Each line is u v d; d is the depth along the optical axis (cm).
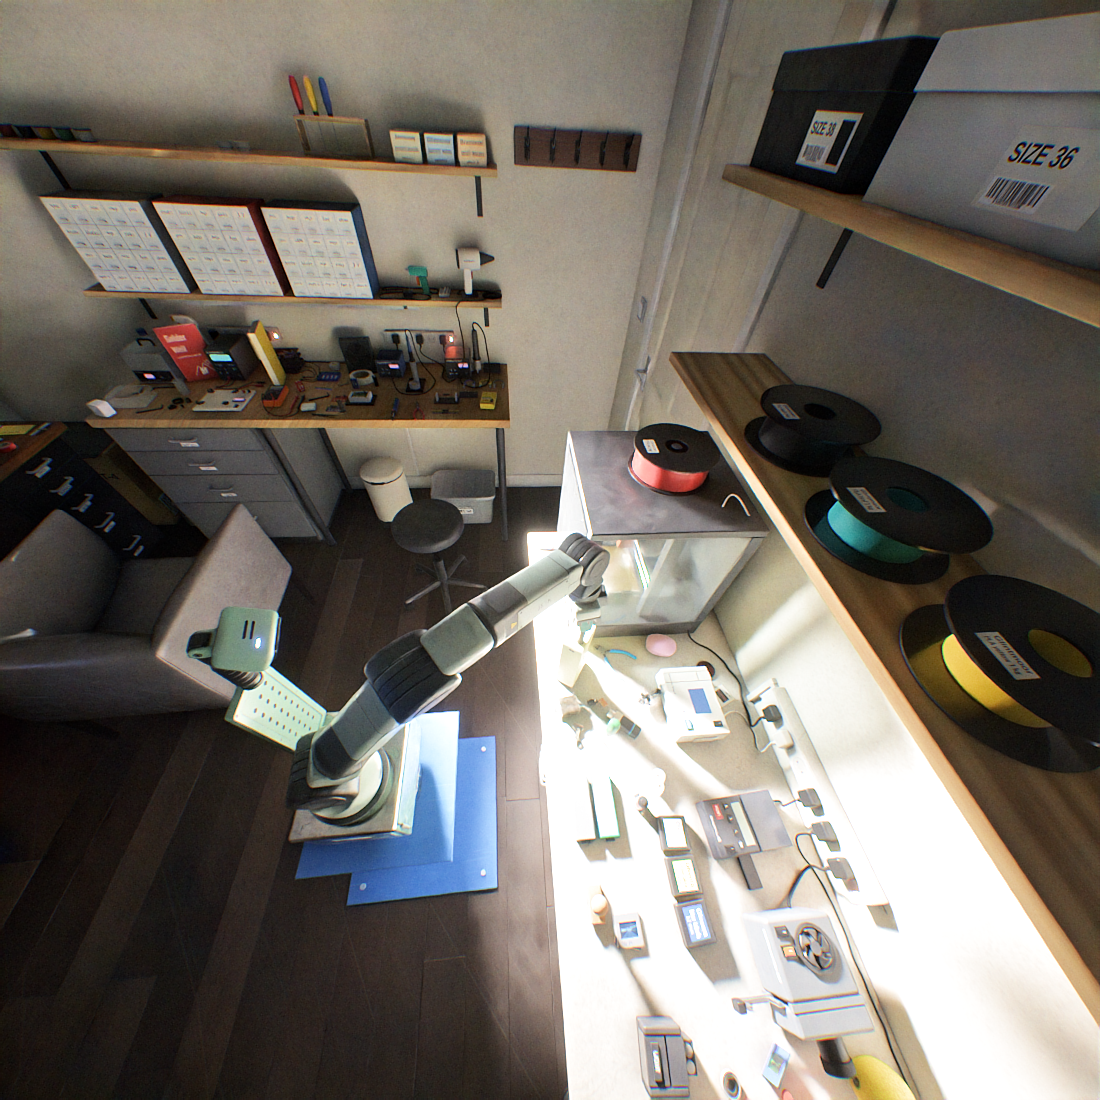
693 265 131.9
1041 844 33.0
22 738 160.8
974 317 53.5
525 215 163.7
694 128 124.6
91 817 145.3
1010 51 32.5
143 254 150.7
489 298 174.8
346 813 72.7
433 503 181.5
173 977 120.8
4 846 138.7
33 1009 115.4
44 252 160.9
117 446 205.2
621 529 80.1
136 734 163.9
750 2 97.8
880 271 66.5
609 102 141.0
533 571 58.4
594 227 168.6
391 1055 113.3
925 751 38.8
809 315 82.1
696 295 129.9
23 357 190.6
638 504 85.3
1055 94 30.2
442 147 135.8
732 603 114.4
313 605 207.1
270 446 179.2
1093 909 30.4
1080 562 44.3
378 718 51.6
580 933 74.8
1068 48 29.2
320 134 141.6
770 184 58.0
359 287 164.6
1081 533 44.1
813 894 80.3
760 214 97.7
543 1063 113.7
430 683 47.8
